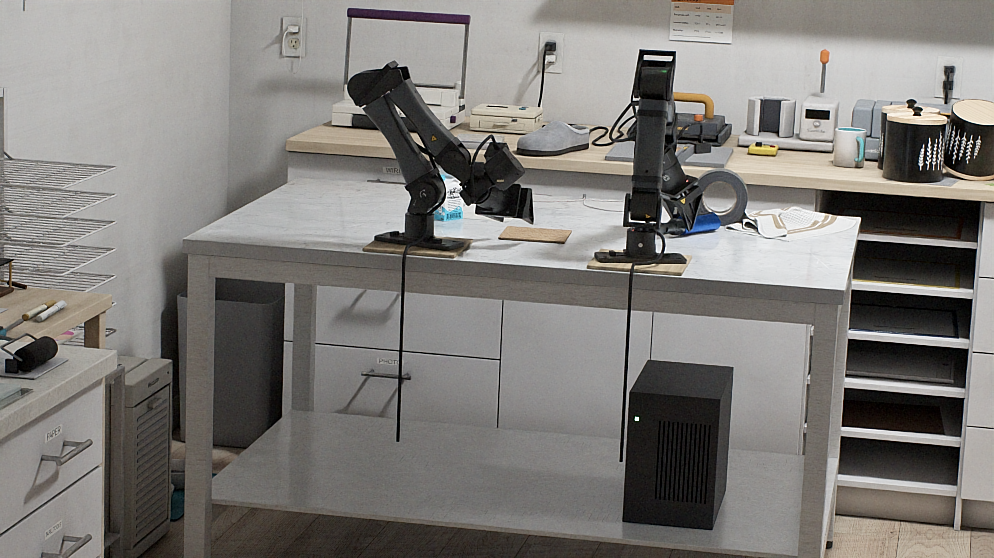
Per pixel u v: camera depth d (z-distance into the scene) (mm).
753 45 6532
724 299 4821
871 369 6057
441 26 6707
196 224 6681
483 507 5194
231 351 6392
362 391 6214
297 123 6852
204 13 6600
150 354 6386
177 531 5693
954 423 6111
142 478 5451
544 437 5802
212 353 5095
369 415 6223
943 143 5825
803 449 6088
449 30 6705
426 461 5543
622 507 5239
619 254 4944
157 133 6298
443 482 5375
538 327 6080
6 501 3741
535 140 5986
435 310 6129
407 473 5436
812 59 6506
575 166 5957
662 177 5240
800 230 5425
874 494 6043
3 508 3732
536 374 6105
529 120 6371
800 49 6507
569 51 6644
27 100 5412
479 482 5387
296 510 5142
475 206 5579
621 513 5193
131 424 5350
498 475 5451
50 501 3931
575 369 6080
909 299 6398
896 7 6431
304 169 6131
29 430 3811
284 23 6794
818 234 5382
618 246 5138
